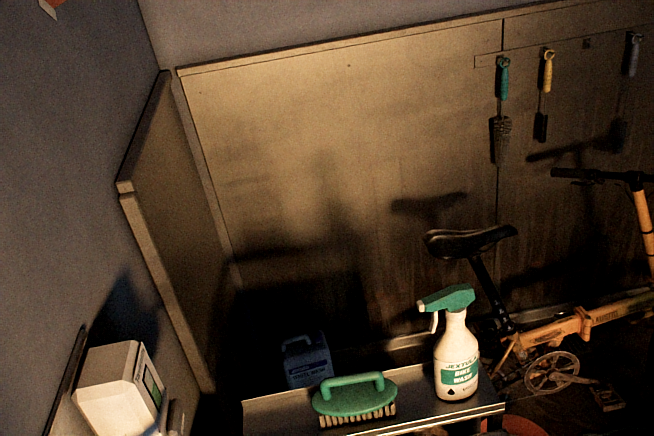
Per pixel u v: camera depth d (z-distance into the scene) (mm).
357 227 1973
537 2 1620
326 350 2065
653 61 1777
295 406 1061
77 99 914
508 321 1705
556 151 1916
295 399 1075
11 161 664
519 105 1796
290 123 1716
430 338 2318
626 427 1871
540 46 1687
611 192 2052
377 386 992
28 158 707
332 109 1710
